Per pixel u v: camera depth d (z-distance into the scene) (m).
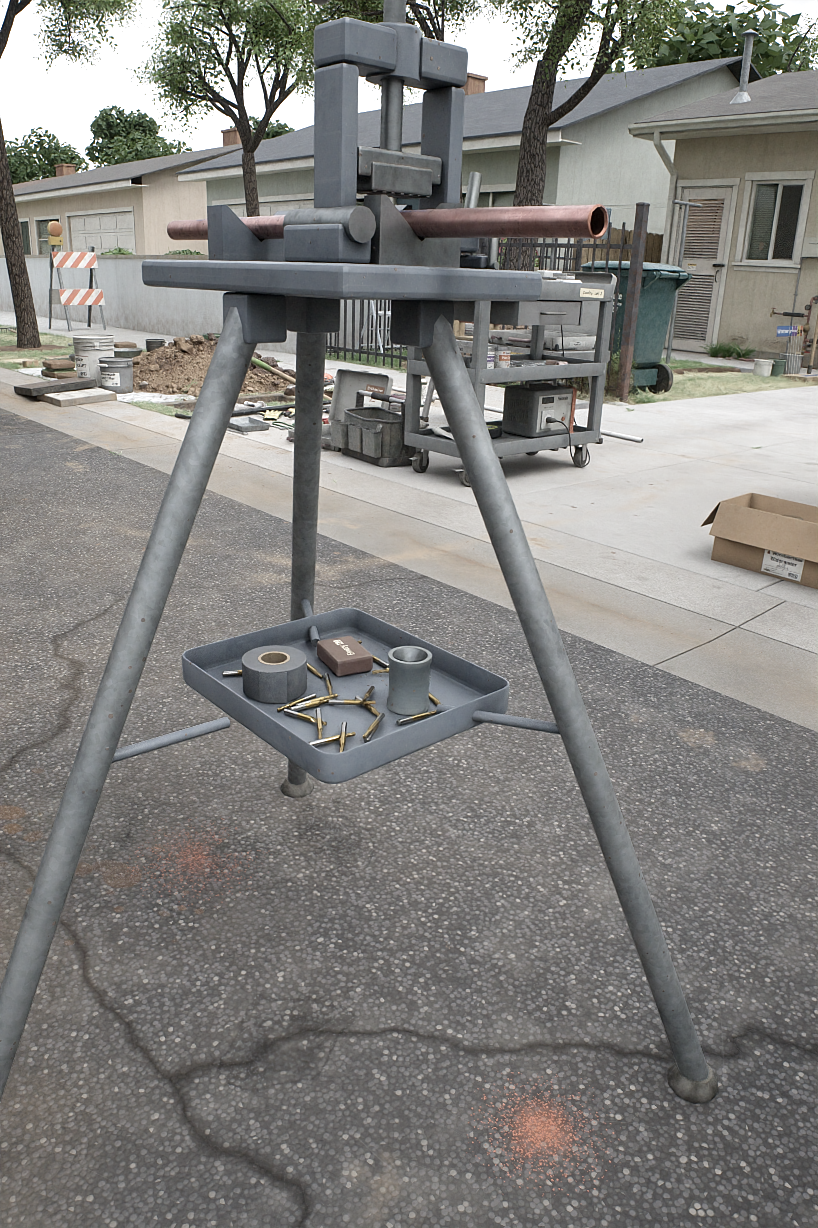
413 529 3.177
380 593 2.537
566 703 0.881
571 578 2.723
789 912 1.303
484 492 0.832
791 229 10.167
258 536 3.022
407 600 2.491
